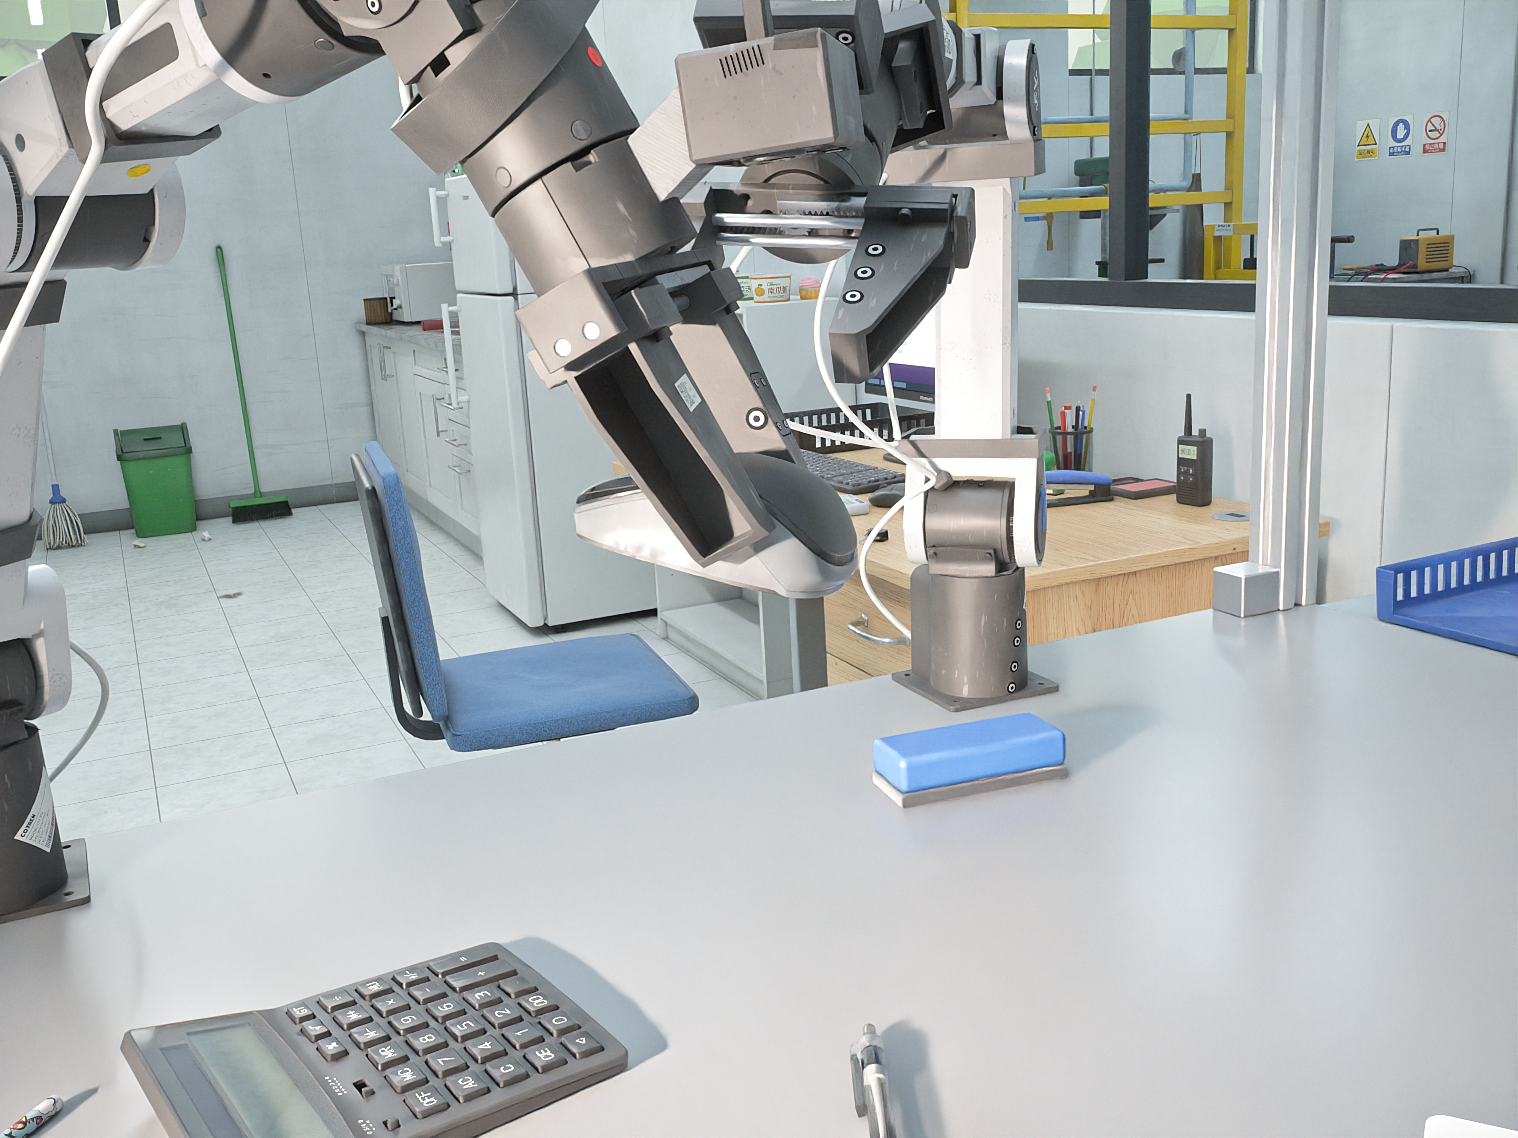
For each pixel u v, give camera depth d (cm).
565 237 44.8
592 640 280.9
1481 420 203.9
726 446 44.7
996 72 88.5
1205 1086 55.6
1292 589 118.4
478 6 43.6
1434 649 106.5
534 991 63.1
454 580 539.4
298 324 692.3
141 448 645.2
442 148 45.3
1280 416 115.2
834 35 54.8
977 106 89.3
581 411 446.2
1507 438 200.5
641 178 45.3
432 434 596.1
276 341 689.5
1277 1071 56.3
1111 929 67.9
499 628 469.6
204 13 48.9
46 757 370.9
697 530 45.4
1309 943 65.7
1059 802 82.8
